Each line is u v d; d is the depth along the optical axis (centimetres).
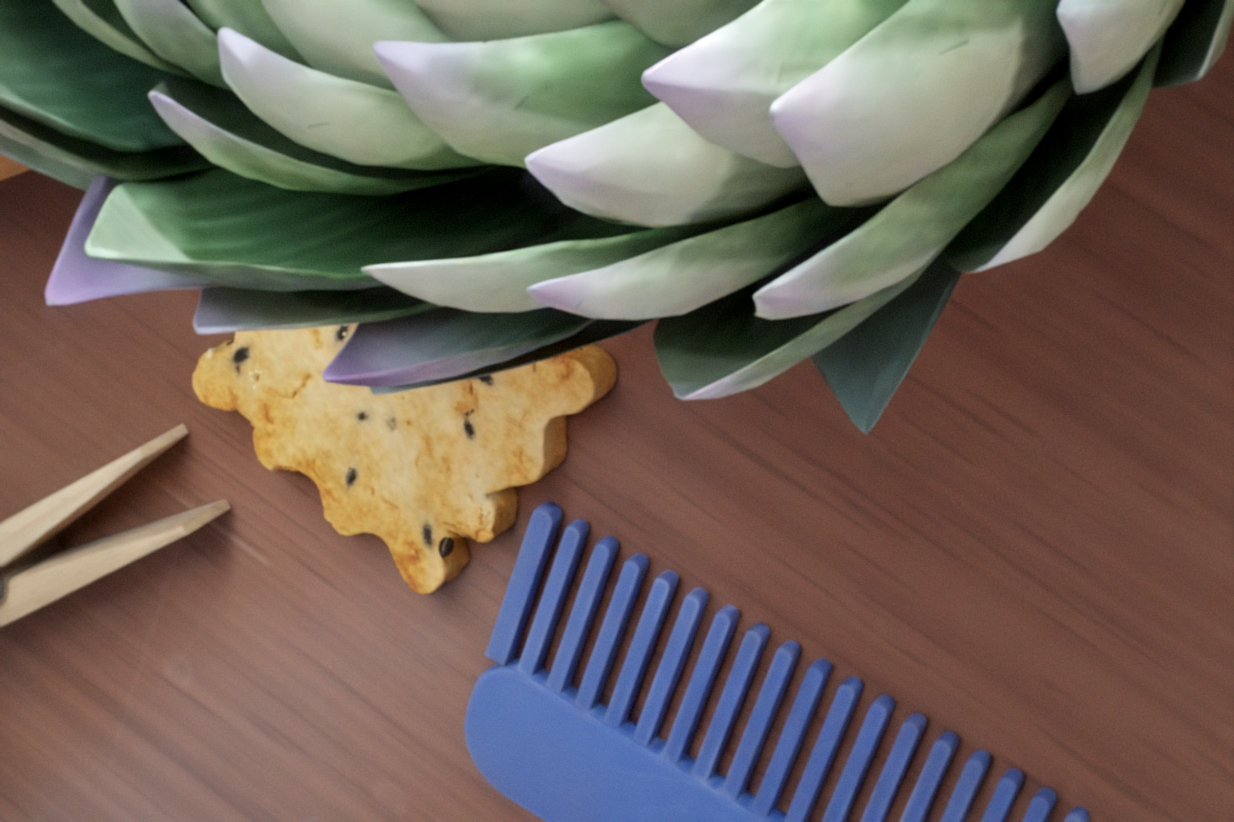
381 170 22.0
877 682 33.5
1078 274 30.7
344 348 21.6
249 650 38.0
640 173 18.4
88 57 22.0
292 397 35.5
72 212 37.1
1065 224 21.4
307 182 20.5
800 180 19.9
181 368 37.1
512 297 20.0
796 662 33.8
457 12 18.5
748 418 33.2
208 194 21.9
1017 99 20.2
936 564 32.6
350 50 18.9
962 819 33.1
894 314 24.5
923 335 24.0
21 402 38.6
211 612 38.1
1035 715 32.6
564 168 18.1
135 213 20.7
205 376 36.1
